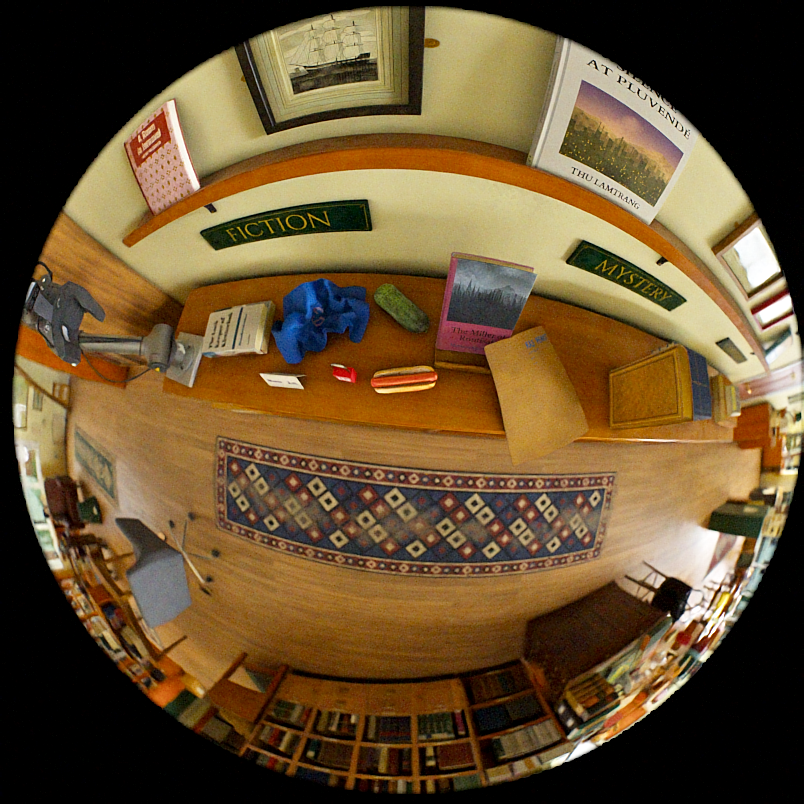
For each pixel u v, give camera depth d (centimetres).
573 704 35.7
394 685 106.9
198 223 34.5
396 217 41.5
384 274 58.3
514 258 48.7
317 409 53.5
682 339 54.1
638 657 44.9
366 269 60.2
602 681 39.9
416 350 55.4
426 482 142.7
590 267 42.5
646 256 31.8
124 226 21.8
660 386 35.6
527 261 48.6
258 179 21.2
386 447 146.0
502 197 32.6
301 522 138.3
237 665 92.9
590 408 53.7
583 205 21.2
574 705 34.3
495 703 72.8
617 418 50.0
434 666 120.0
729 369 52.1
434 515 139.8
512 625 126.1
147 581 54.8
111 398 149.0
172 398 149.4
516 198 32.0
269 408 53.7
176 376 53.1
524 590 131.1
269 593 129.3
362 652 122.5
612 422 51.9
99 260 22.8
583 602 121.0
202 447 144.4
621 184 16.2
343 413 53.4
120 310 40.0
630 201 17.9
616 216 20.2
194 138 12.4
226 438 145.3
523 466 144.3
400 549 136.6
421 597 131.7
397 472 143.4
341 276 58.2
